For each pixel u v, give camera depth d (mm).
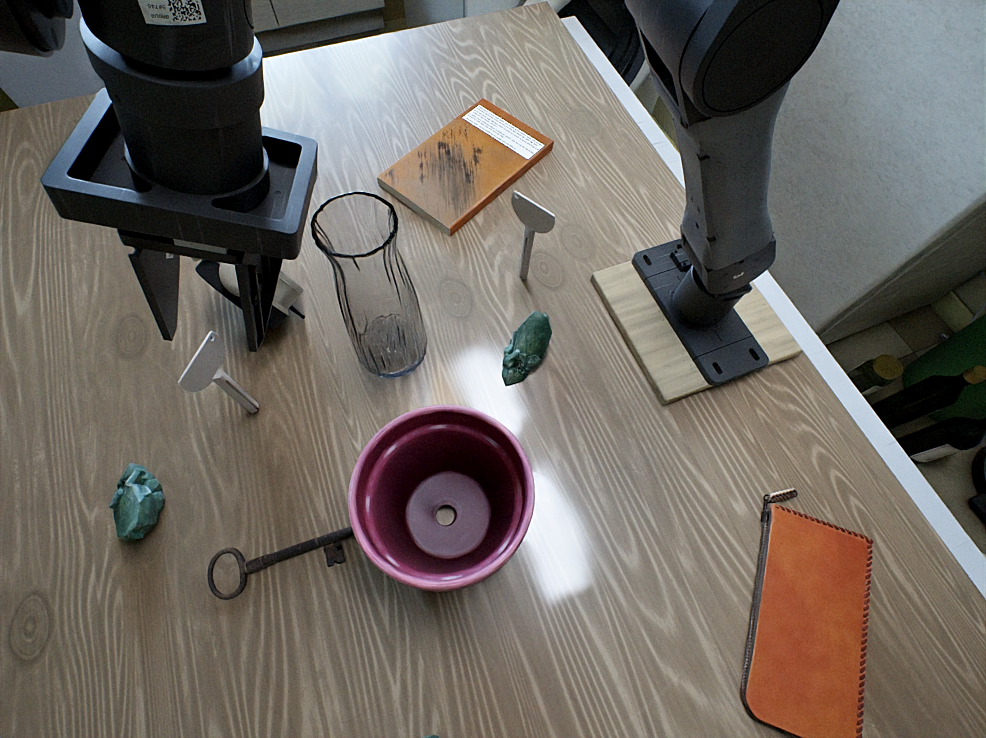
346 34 1931
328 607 445
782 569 457
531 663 430
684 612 450
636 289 583
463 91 749
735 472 507
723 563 469
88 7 161
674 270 584
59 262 599
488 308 585
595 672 428
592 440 518
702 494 496
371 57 779
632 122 728
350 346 559
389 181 648
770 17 207
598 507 489
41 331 558
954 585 465
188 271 598
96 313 570
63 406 521
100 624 435
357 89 746
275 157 262
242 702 413
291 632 436
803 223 1074
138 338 557
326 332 566
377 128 711
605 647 437
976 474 1221
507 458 412
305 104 729
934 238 849
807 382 553
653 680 427
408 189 642
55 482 487
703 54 216
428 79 759
